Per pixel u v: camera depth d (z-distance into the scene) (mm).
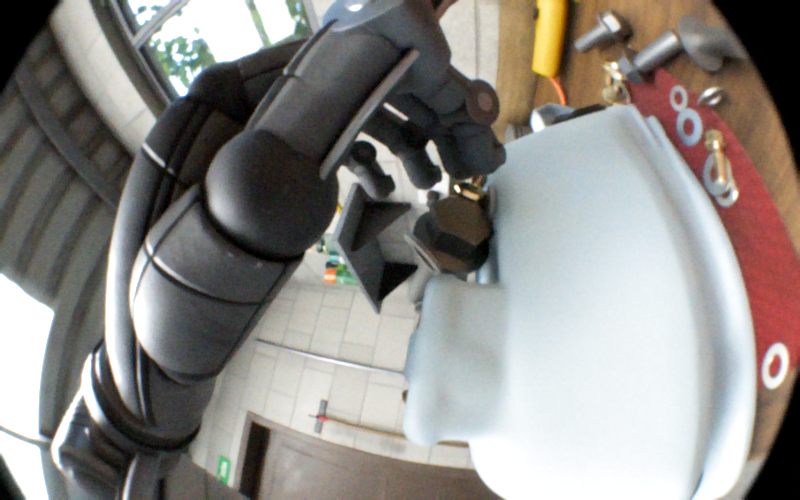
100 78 309
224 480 1082
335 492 1147
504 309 72
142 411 50
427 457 1071
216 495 107
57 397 375
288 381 1377
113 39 216
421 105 86
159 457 59
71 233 513
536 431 50
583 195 74
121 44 260
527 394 56
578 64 189
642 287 51
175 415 58
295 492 1159
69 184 445
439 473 1015
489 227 96
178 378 52
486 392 61
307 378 1371
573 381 51
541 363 58
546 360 58
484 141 76
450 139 96
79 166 442
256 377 1414
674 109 71
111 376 54
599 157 77
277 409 1300
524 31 271
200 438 1236
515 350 64
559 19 158
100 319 690
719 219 51
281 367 1425
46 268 384
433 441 60
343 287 1566
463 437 58
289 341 1500
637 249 55
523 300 69
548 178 85
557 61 214
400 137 107
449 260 98
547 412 51
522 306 69
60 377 425
